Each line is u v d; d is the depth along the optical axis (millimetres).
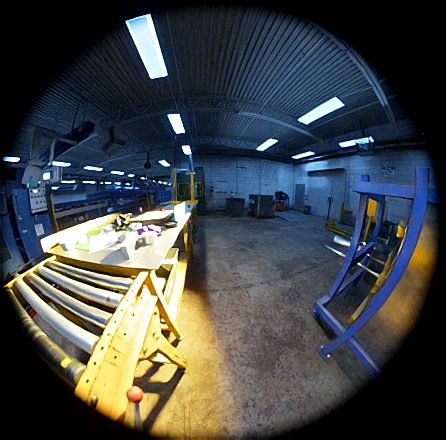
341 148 2988
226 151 6538
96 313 137
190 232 1771
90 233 682
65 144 1029
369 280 676
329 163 3991
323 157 4375
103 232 688
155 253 487
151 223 926
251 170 7050
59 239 387
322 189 5065
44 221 754
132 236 505
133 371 93
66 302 109
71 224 3613
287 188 7694
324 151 4066
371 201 766
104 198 3836
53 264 201
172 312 699
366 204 367
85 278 240
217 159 6616
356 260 497
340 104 931
